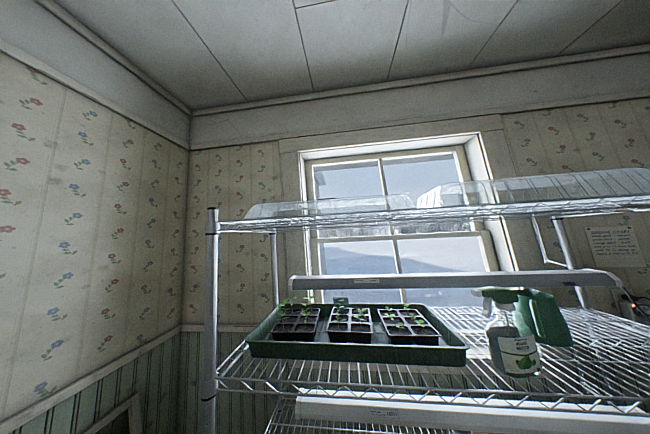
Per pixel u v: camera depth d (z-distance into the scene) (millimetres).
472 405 368
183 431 899
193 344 962
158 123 1002
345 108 1093
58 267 601
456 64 978
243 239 1035
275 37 802
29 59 578
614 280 509
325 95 1102
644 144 854
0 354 487
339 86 1085
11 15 566
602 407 509
